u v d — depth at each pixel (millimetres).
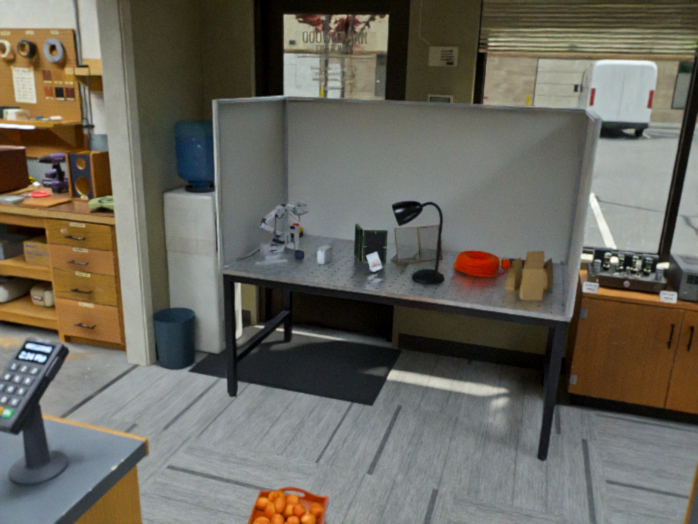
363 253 3156
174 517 2337
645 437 2962
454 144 3254
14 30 4003
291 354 3706
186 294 3596
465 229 3364
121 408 3072
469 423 3035
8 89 4149
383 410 3128
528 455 2791
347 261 3180
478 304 2634
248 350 3300
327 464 2682
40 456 1099
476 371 3575
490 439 2906
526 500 2493
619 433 2989
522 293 2724
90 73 3759
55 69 3994
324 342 3885
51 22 3936
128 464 1170
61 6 3882
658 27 2920
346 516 2371
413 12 3266
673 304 2882
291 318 3845
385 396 3265
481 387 3392
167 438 2835
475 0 3160
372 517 2370
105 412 3032
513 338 3613
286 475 2601
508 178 3216
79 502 1045
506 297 2728
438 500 2476
